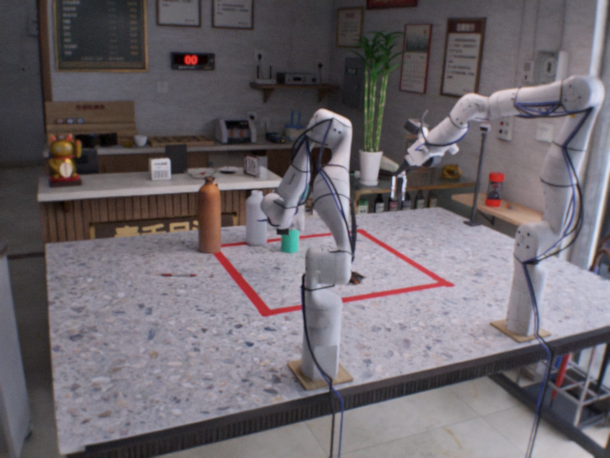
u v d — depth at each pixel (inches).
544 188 60.74
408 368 58.32
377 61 113.81
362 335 64.55
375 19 163.27
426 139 69.33
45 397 106.60
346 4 178.02
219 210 86.18
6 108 281.99
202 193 84.44
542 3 107.03
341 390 54.34
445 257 89.94
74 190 92.10
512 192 119.94
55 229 95.44
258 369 57.03
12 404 83.77
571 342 65.45
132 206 99.56
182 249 88.75
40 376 113.20
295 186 64.66
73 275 77.53
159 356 58.67
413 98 149.68
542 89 57.44
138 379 54.57
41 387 109.61
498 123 119.92
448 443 99.04
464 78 129.92
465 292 77.22
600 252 92.52
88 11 158.53
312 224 103.74
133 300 70.91
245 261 84.89
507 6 115.75
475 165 129.82
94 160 102.98
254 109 186.86
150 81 171.54
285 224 68.40
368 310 70.72
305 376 55.49
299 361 58.05
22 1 269.46
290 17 182.30
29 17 267.87
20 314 138.03
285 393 53.32
